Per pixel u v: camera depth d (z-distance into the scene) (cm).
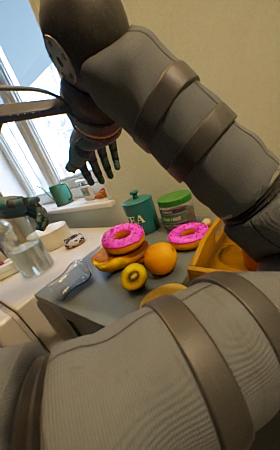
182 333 8.5
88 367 7.6
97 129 19.2
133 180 71.3
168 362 7.6
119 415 6.5
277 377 8.5
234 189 13.3
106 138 21.7
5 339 47.0
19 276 66.6
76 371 7.5
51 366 7.8
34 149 120.3
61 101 17.8
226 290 10.4
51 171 123.8
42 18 12.3
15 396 7.1
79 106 16.7
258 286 10.6
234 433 7.1
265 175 12.7
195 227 48.0
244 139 12.6
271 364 8.4
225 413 7.1
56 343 57.1
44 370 8.1
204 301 10.0
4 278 69.0
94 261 44.4
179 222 52.4
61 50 12.7
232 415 7.2
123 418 6.5
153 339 8.3
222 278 11.3
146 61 11.9
